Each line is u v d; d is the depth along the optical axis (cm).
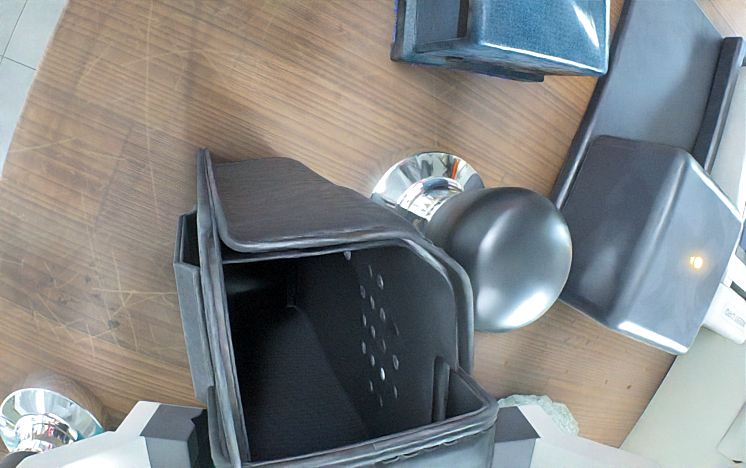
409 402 10.2
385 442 7.2
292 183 14.0
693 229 18.5
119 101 17.7
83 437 18.2
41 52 90.2
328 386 15.1
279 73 19.3
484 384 26.4
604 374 29.8
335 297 15.6
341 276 14.7
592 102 23.6
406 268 9.5
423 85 21.2
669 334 19.7
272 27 18.8
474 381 8.9
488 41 14.8
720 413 26.8
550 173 24.3
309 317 19.3
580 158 23.5
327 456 6.9
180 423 8.6
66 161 17.5
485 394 8.4
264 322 19.4
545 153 23.9
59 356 19.1
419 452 7.4
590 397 29.9
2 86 88.8
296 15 18.9
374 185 20.0
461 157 22.5
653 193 18.4
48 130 17.0
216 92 18.8
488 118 22.5
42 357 18.9
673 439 29.2
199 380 12.1
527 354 26.8
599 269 19.8
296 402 14.3
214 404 8.8
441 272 7.9
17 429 17.1
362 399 13.3
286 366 16.3
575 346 28.0
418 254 8.5
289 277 21.1
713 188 18.5
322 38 19.4
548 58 15.7
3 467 13.2
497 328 15.1
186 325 11.8
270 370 16.0
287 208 10.6
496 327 15.1
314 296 18.5
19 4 85.4
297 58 19.4
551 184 24.5
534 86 22.8
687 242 18.5
